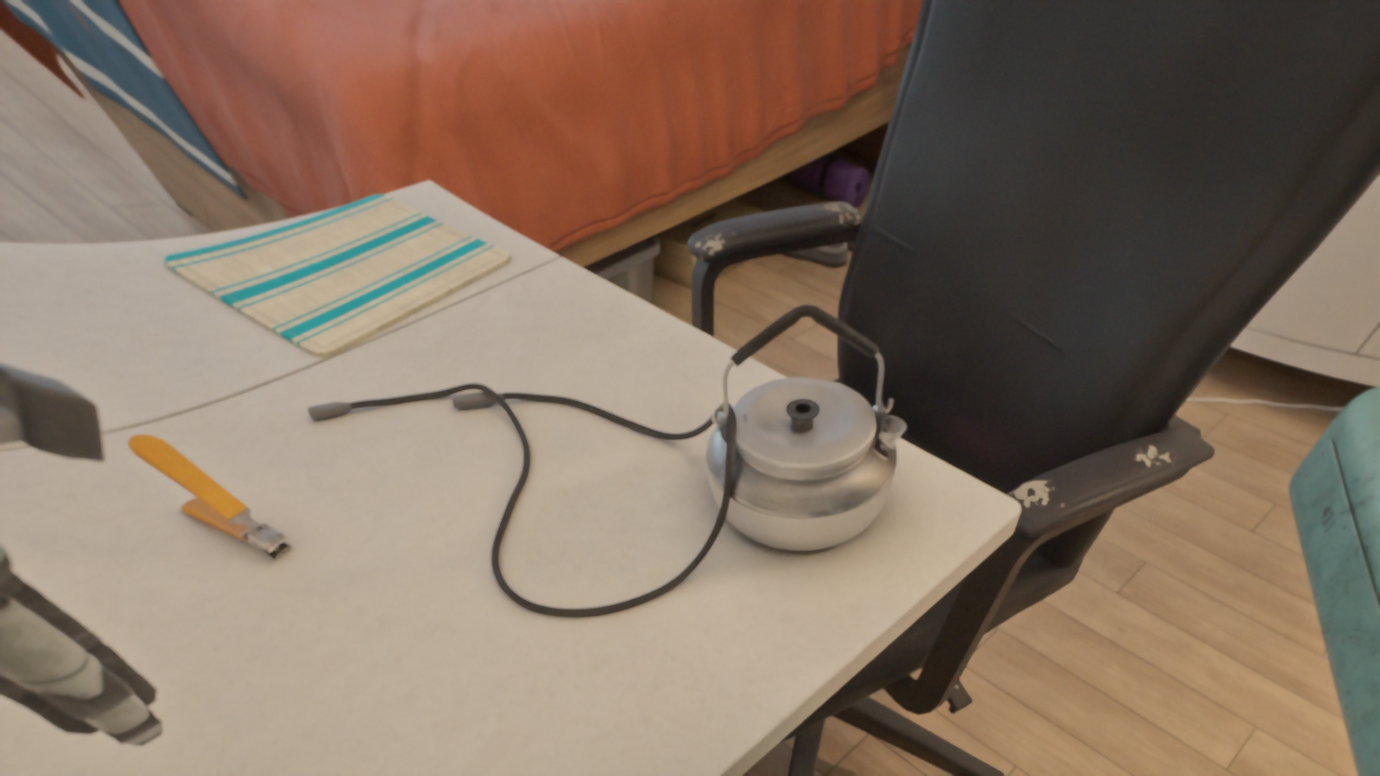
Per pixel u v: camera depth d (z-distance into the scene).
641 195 1.884
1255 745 1.372
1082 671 1.468
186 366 0.732
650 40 1.754
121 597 0.569
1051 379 0.817
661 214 1.986
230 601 0.568
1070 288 0.783
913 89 0.886
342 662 0.535
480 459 0.659
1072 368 0.790
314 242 0.861
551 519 0.616
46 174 2.449
